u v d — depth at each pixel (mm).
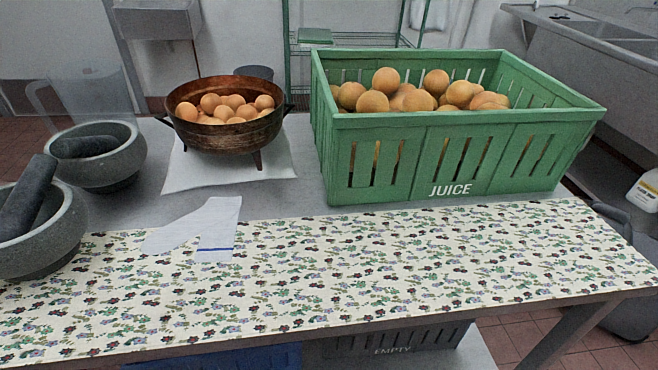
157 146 860
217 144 711
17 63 2326
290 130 958
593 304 696
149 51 2409
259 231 650
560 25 1979
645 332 1318
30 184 522
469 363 1078
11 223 499
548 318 1467
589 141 2333
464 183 736
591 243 672
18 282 537
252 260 595
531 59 2207
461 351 1107
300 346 933
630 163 2252
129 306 515
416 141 642
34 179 527
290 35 2452
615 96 1674
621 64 1637
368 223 683
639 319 1299
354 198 713
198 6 2227
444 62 939
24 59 2318
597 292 582
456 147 667
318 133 832
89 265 569
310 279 571
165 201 703
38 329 481
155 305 519
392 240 650
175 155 830
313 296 546
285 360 1050
